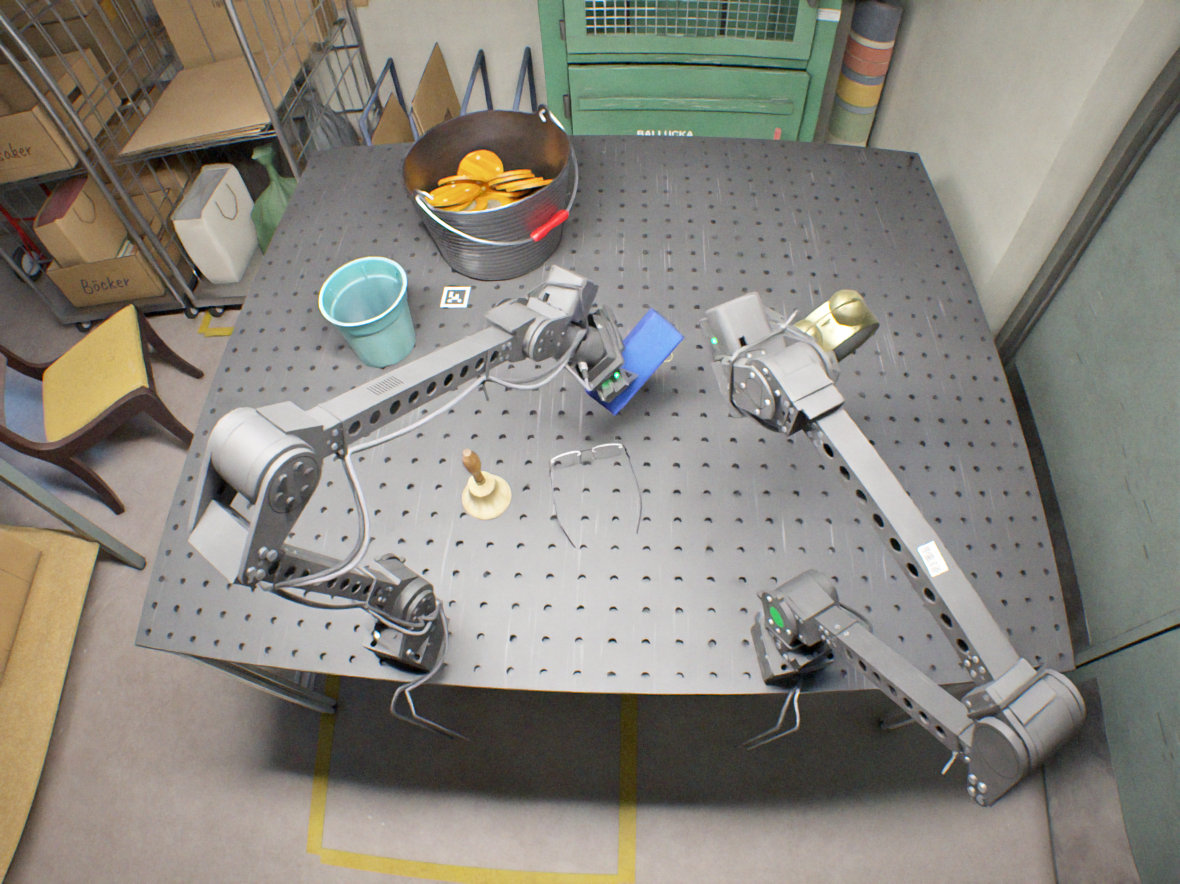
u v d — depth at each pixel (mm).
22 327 2582
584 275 1357
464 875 1523
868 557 1038
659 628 998
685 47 1708
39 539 1757
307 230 1475
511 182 1378
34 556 1698
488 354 756
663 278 1346
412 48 2311
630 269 1362
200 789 1620
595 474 1132
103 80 1747
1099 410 1428
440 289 1355
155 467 2161
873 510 579
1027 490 1080
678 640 996
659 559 1053
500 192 1348
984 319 1277
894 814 1547
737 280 1338
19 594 1624
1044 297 1634
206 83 1899
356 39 2192
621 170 1525
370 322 1115
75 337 2515
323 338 1305
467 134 1334
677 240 1400
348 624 1014
